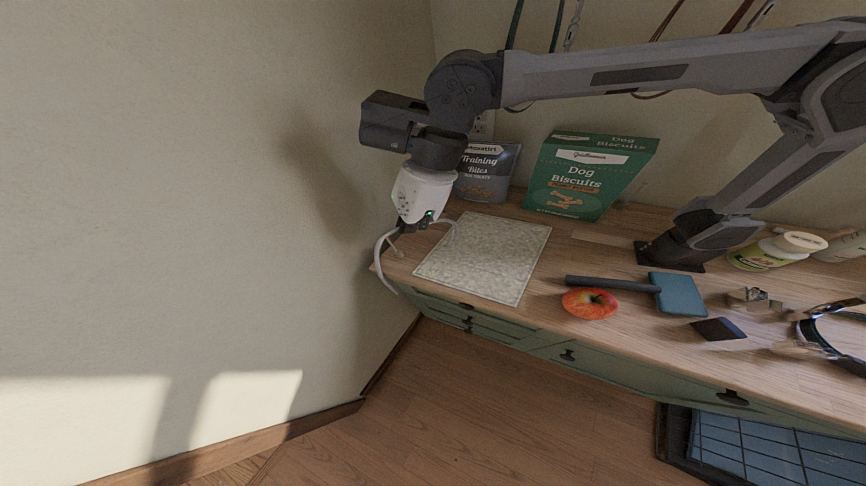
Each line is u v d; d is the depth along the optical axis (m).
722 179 0.490
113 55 0.181
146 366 0.289
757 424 0.786
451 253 0.544
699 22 0.325
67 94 0.172
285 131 0.306
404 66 0.425
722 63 0.181
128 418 0.297
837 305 0.351
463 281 0.489
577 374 1.012
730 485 0.748
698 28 0.330
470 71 0.197
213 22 0.216
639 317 0.410
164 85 0.208
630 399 0.937
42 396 0.227
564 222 0.584
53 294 0.206
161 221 0.244
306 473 0.876
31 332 0.205
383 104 0.243
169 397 0.329
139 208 0.227
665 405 0.914
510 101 0.225
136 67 0.192
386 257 0.559
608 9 0.344
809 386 0.326
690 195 0.545
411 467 0.861
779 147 0.260
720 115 0.402
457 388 1.017
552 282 0.473
